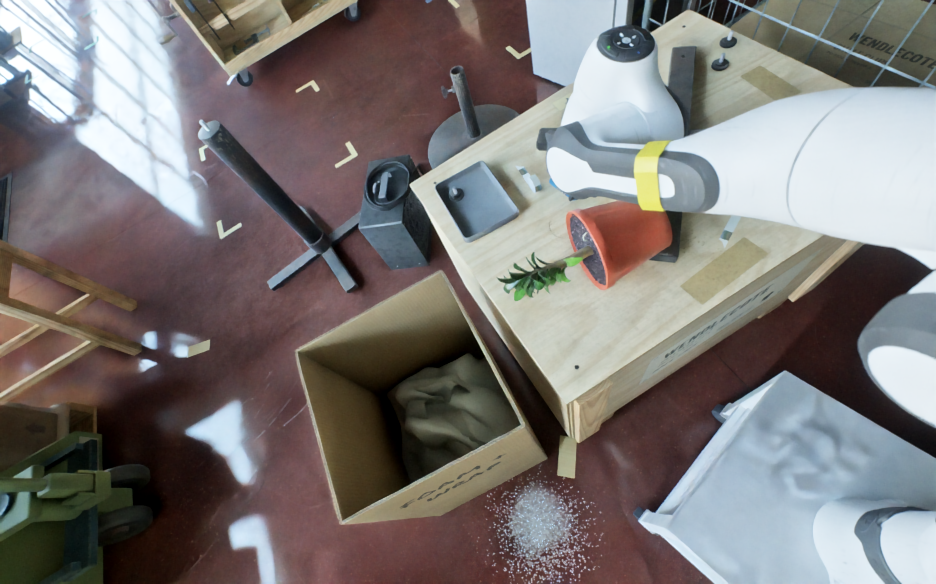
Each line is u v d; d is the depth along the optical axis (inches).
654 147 16.42
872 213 11.26
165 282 78.05
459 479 33.24
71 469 53.70
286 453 56.36
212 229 81.33
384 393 49.30
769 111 13.88
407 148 77.02
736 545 27.56
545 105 40.07
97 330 65.60
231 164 51.02
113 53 132.39
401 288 63.50
